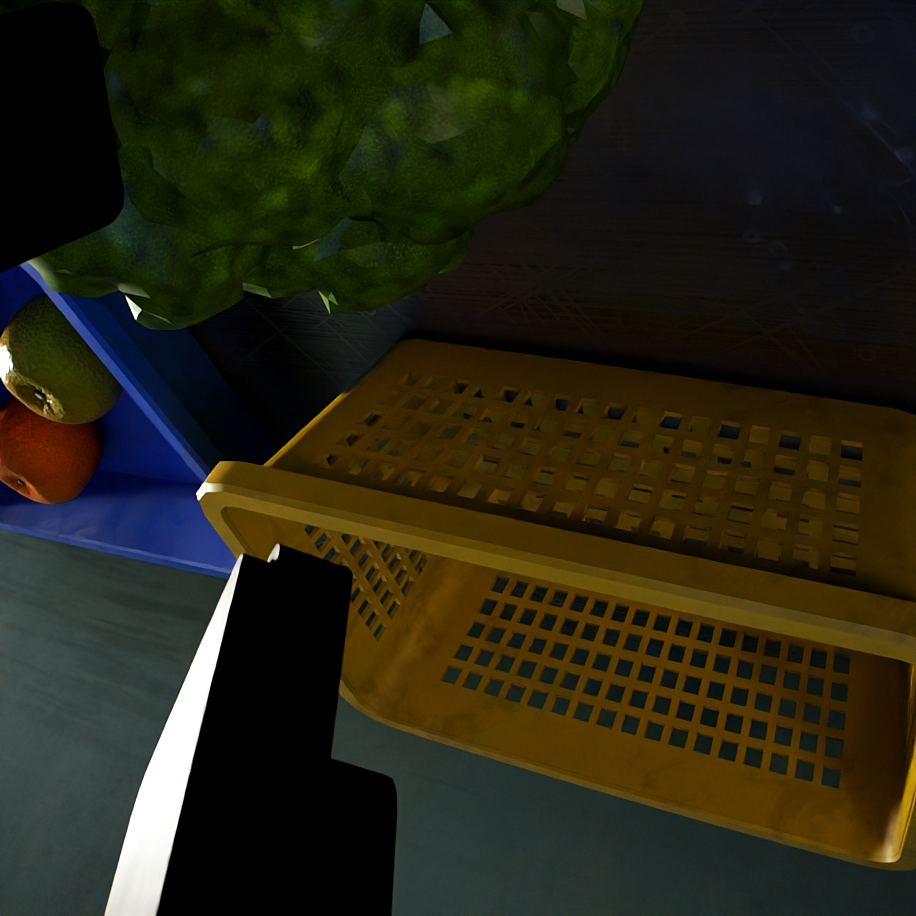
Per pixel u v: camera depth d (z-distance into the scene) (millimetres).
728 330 348
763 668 549
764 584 284
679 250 328
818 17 247
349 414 389
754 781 427
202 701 60
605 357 384
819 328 330
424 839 550
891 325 316
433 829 552
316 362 465
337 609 67
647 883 498
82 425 582
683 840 506
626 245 336
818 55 255
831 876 472
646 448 347
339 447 376
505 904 514
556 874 516
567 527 328
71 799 637
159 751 78
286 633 63
